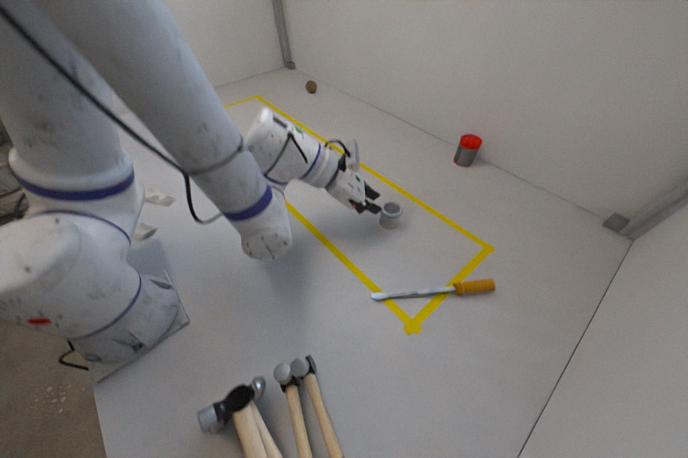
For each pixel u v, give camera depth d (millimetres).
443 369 534
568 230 767
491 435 466
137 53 246
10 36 296
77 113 377
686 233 523
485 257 709
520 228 774
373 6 1004
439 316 606
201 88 302
